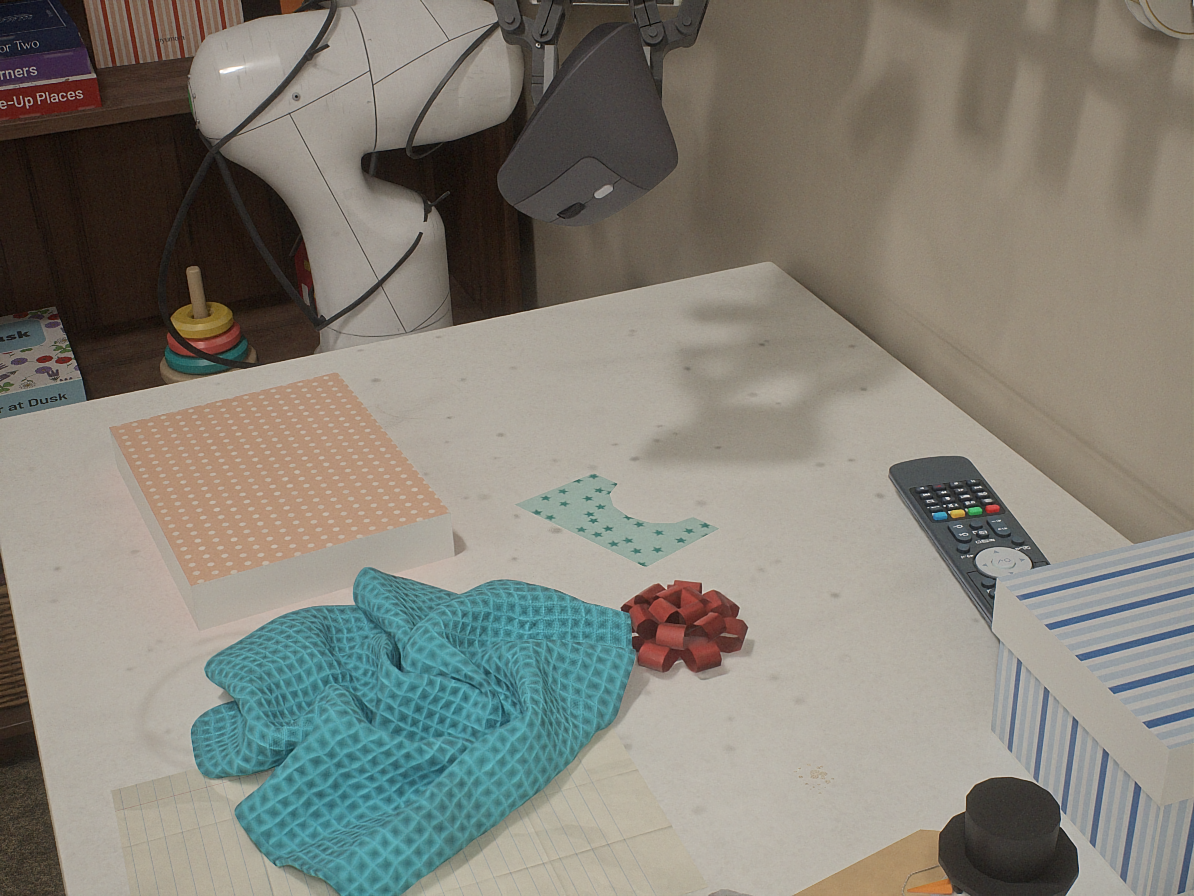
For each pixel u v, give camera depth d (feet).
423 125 4.219
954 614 2.990
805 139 4.135
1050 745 2.535
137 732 2.786
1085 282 3.212
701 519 3.288
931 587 3.064
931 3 3.492
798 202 4.243
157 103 5.575
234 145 4.118
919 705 2.776
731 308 4.105
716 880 2.449
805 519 3.275
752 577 3.110
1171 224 2.948
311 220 4.297
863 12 3.751
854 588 3.069
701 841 2.519
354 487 3.247
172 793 2.650
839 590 3.065
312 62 4.070
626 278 5.496
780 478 3.410
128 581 3.171
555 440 3.576
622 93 2.826
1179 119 2.871
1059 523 3.232
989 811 1.887
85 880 2.496
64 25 5.509
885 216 3.856
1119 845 2.405
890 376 3.772
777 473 3.427
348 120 4.133
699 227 4.854
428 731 2.694
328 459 3.343
